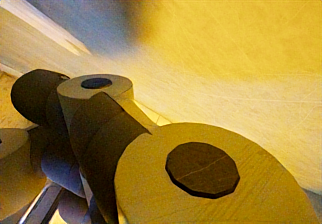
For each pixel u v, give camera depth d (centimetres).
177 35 11.9
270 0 7.7
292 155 26.7
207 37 10.9
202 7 9.1
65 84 5.2
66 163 7.1
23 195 7.7
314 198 51.0
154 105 33.7
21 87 5.9
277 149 27.0
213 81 15.7
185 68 15.6
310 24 8.1
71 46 22.5
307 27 8.3
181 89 20.5
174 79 18.7
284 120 17.1
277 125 18.8
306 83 11.4
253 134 25.0
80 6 13.7
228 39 10.4
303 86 11.7
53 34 21.4
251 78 13.0
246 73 12.7
